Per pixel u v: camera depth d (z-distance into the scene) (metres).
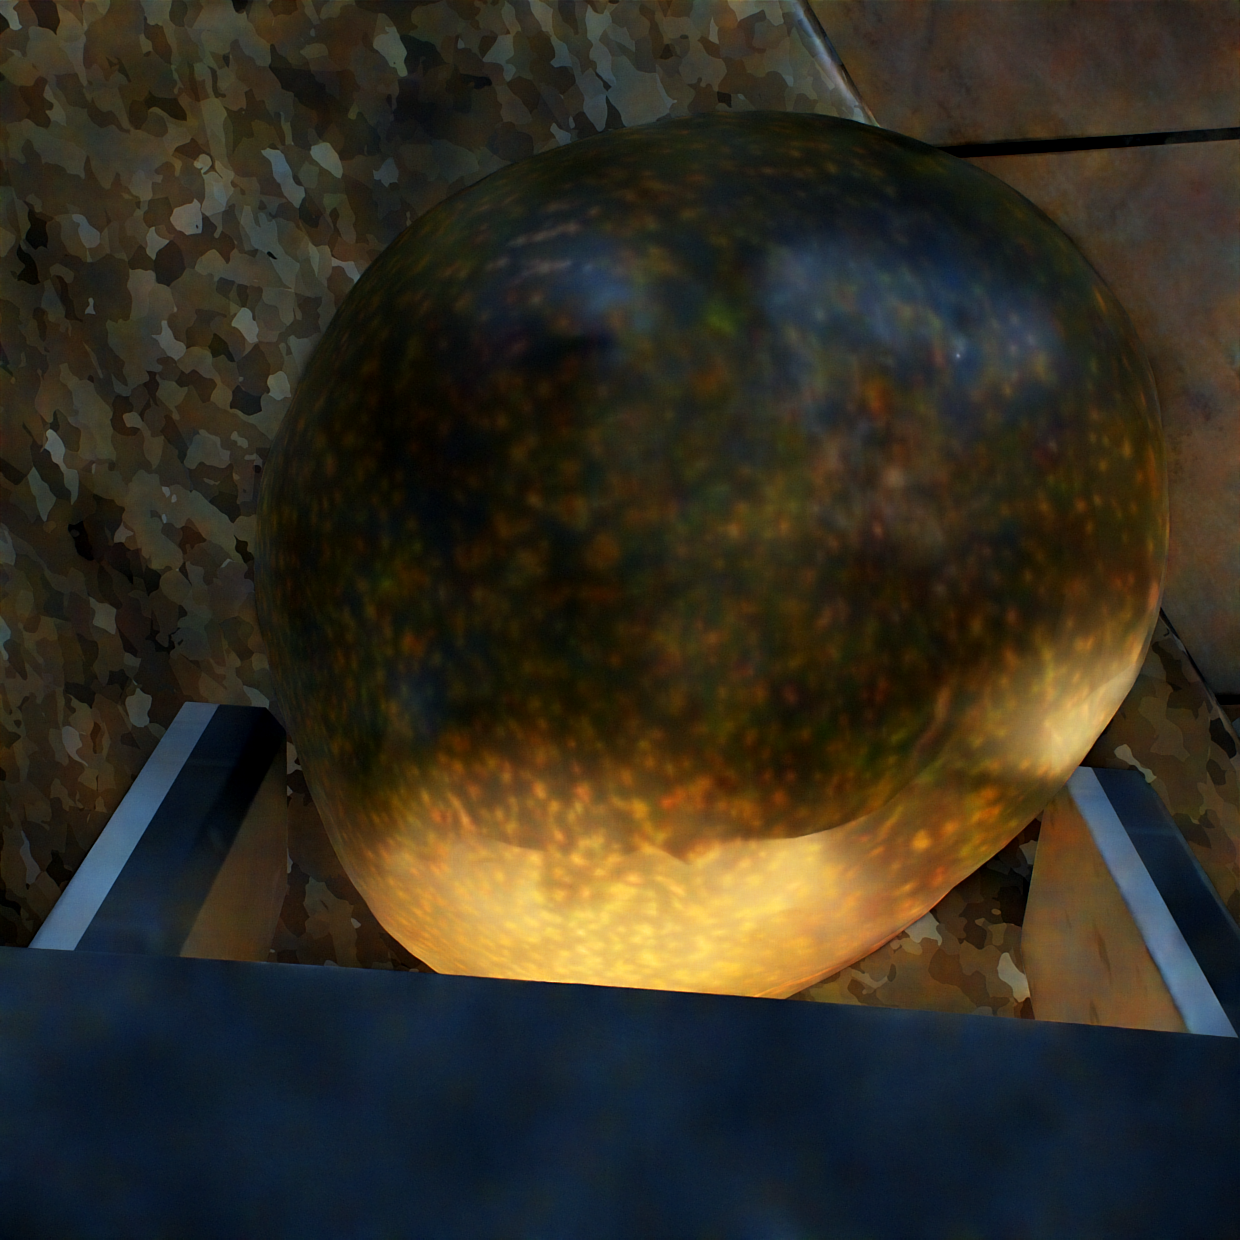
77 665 0.218
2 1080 0.100
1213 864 0.212
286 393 0.212
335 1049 0.104
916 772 0.137
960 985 0.217
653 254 0.132
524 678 0.133
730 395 0.128
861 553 0.131
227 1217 0.093
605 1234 0.093
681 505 0.128
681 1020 0.108
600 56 0.204
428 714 0.139
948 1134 0.101
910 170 0.143
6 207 0.211
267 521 0.155
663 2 0.202
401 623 0.138
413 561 0.137
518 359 0.132
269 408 0.212
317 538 0.145
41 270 0.212
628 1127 0.100
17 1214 0.092
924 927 0.216
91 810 0.221
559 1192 0.095
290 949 0.222
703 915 0.142
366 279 0.152
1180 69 1.038
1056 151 1.051
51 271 0.211
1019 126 1.048
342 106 0.206
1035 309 0.138
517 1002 0.108
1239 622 1.081
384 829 0.148
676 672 0.131
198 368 0.212
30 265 0.212
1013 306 0.137
